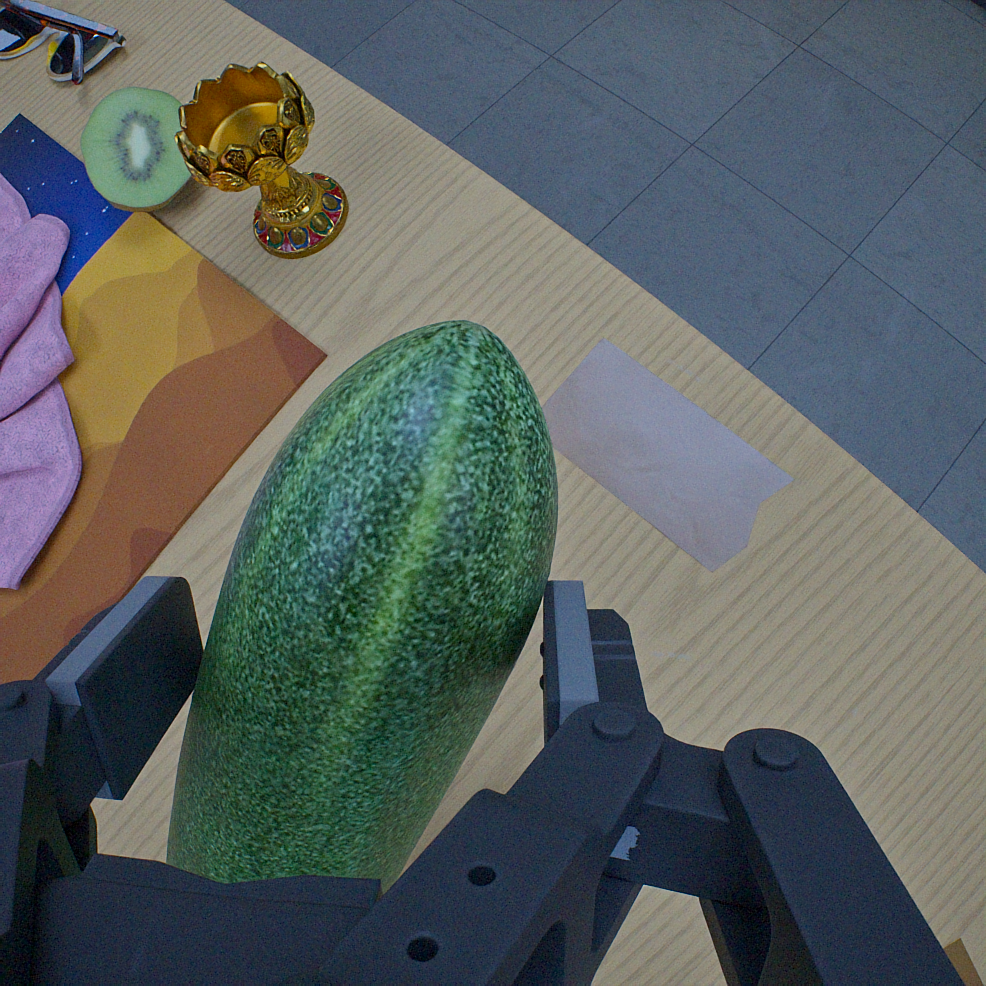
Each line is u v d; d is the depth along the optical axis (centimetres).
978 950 22.8
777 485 27.7
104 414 31.3
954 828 24.0
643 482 28.3
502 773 26.4
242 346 31.3
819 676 25.9
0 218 34.0
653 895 24.8
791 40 116.9
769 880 6.7
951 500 96.2
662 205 111.4
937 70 112.7
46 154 35.8
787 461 27.9
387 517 9.6
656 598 27.3
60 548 30.1
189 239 33.4
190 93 35.8
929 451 98.1
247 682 10.7
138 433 30.9
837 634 26.2
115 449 30.9
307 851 12.0
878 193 108.2
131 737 10.9
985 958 22.7
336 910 6.5
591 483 28.5
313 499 9.8
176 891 6.6
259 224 32.2
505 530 10.3
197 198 34.0
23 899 5.8
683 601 27.1
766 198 109.9
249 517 10.9
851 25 116.6
